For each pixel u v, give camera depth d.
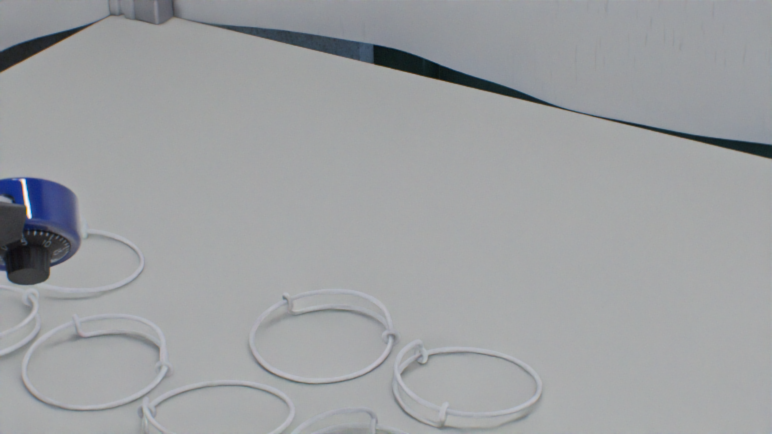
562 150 1.194
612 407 0.960
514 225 1.117
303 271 1.079
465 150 1.198
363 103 1.257
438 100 1.258
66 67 1.316
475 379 0.984
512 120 1.231
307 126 1.231
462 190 1.154
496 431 0.945
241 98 1.268
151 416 0.937
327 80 1.288
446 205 1.139
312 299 1.053
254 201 1.149
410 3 1.305
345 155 1.196
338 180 1.168
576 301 1.045
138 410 0.958
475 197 1.146
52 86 1.291
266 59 1.319
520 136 1.212
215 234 1.116
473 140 1.209
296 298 1.035
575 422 0.950
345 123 1.233
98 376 0.994
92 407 0.968
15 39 1.349
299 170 1.181
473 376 0.986
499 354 0.999
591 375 0.984
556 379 0.982
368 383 0.983
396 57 1.520
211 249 1.102
